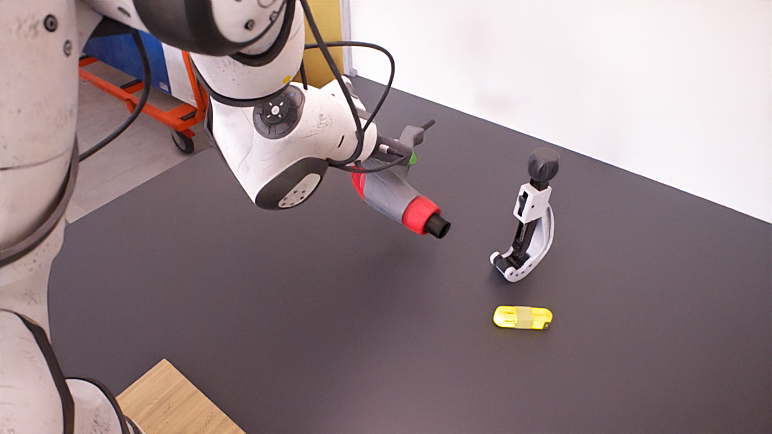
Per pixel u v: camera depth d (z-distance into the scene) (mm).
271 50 391
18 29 204
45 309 365
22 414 279
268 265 860
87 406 376
